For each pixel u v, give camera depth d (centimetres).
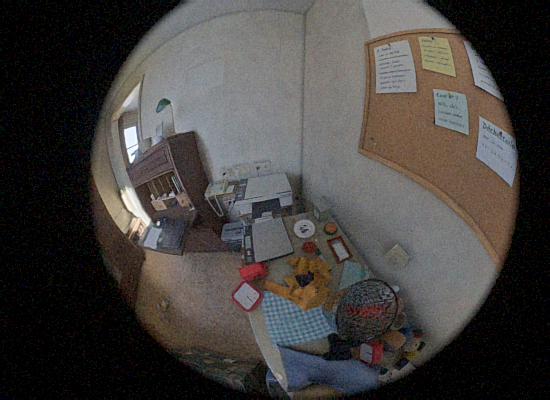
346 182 52.6
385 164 28.5
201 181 71.3
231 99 60.3
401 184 25.2
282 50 48.6
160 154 27.3
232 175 90.5
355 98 33.9
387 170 29.7
